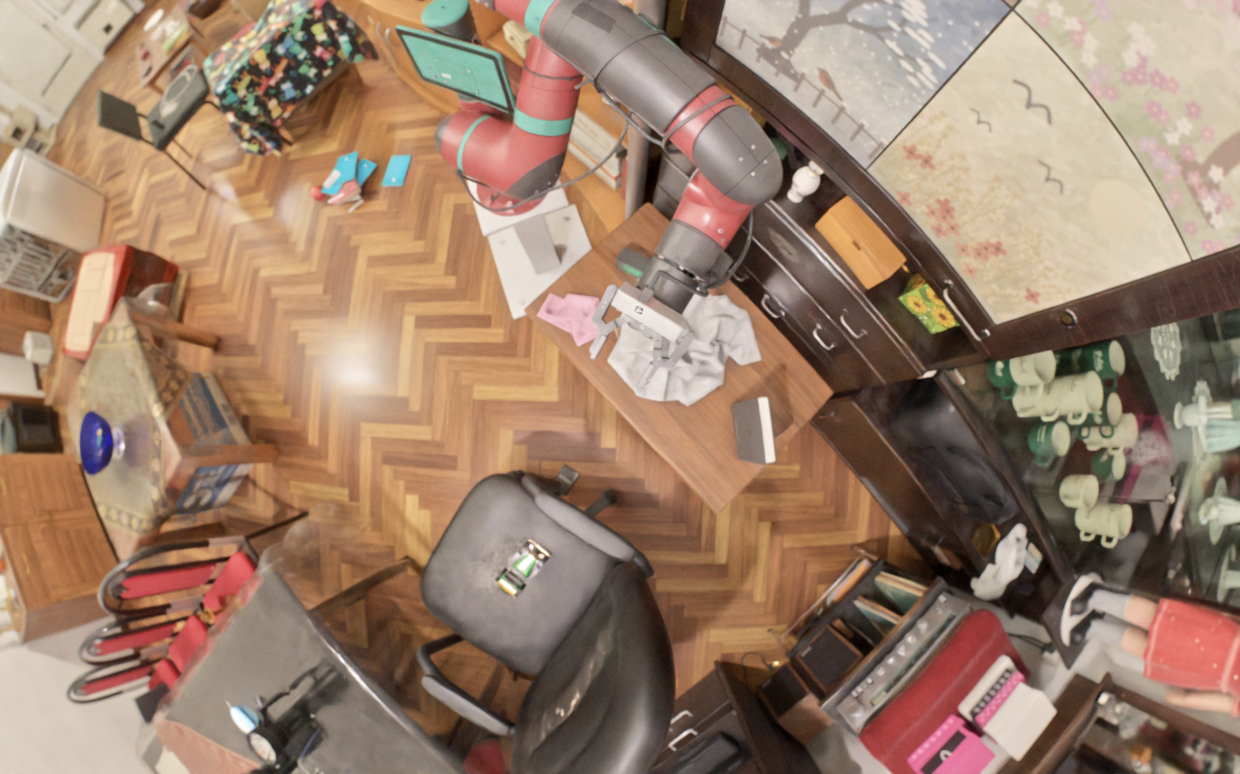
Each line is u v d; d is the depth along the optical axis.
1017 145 0.357
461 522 1.168
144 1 1.824
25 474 1.056
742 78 0.643
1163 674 0.407
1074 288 0.407
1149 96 0.170
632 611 0.774
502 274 1.701
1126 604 0.596
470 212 1.735
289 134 1.775
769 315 1.287
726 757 1.186
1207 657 0.296
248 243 1.720
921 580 1.165
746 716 1.215
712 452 1.108
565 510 0.958
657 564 1.628
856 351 1.032
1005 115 0.343
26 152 0.886
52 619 0.910
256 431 1.645
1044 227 0.398
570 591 1.147
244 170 1.758
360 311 1.695
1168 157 0.189
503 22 1.238
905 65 0.405
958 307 0.636
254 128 1.403
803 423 1.117
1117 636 0.608
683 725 1.346
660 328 0.536
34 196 1.041
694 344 1.102
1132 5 0.123
